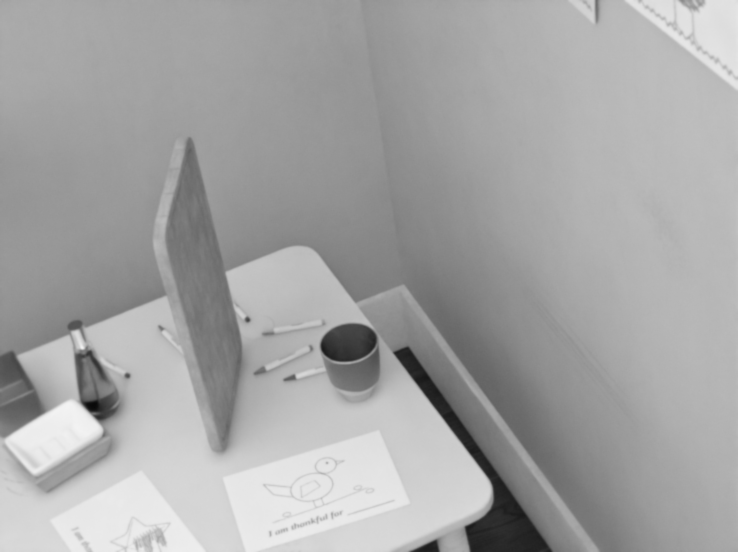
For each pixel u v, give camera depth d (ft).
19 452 6.764
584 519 7.724
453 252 8.202
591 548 7.698
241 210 8.595
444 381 9.126
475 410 8.719
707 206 5.235
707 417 5.859
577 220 6.398
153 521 6.574
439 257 8.479
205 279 6.656
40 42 7.516
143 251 8.479
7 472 6.904
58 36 7.539
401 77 7.952
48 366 7.412
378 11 7.912
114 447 6.944
